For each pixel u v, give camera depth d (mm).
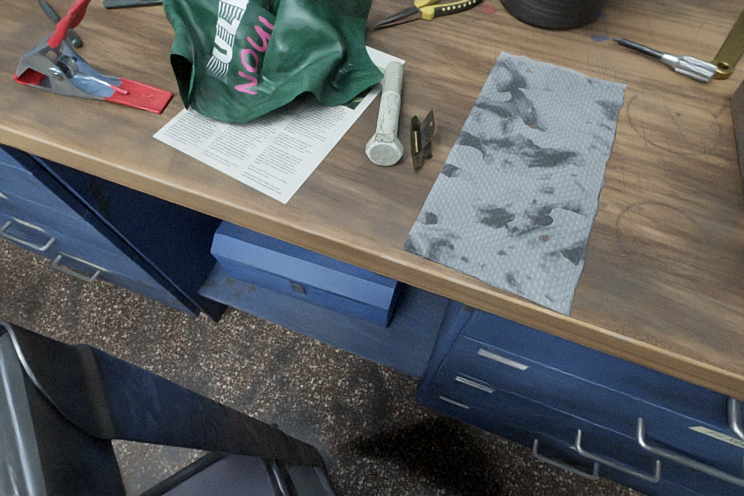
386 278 936
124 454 1084
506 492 1054
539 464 1085
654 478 669
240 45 432
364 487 1055
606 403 539
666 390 437
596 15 506
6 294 1294
